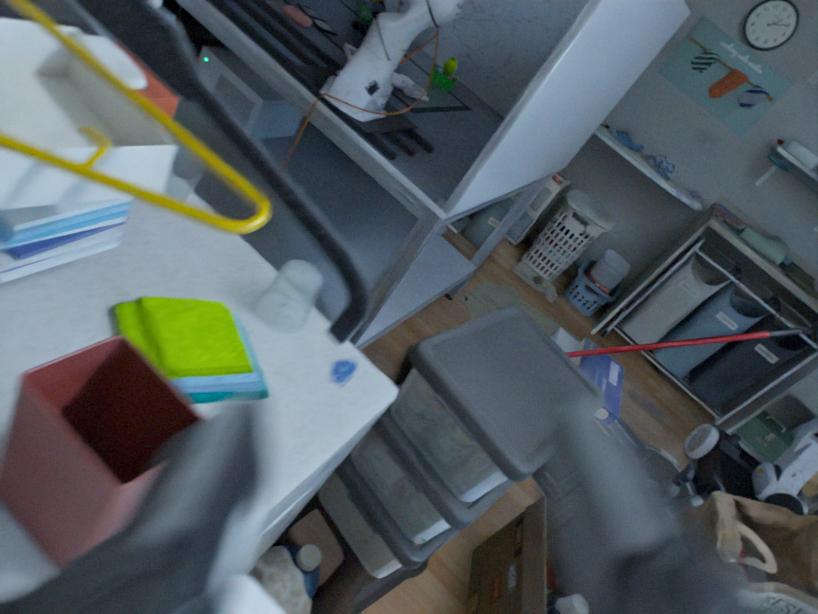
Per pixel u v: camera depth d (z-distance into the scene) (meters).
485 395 1.038
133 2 0.392
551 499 0.110
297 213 0.394
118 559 0.068
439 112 2.041
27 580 0.412
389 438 1.090
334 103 1.504
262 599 0.493
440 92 2.231
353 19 2.306
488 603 1.582
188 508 0.080
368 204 2.581
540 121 1.488
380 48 1.500
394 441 1.085
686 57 3.194
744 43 3.060
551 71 1.238
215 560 0.084
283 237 2.066
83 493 0.361
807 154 2.854
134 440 0.455
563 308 3.485
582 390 1.234
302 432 0.631
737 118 3.172
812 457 2.598
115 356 0.427
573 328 3.364
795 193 3.165
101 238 0.579
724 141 3.245
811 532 1.406
